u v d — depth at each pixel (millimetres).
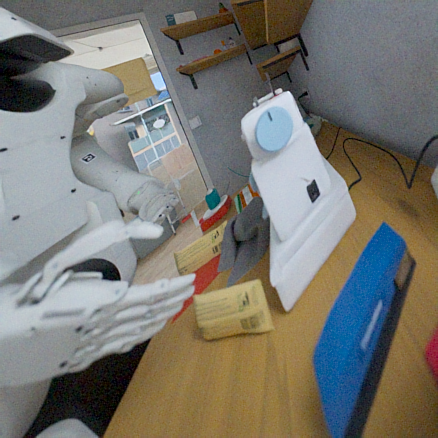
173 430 171
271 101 252
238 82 1450
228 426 155
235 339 213
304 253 223
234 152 1340
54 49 325
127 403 212
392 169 330
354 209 272
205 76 1344
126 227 182
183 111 1238
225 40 1463
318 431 131
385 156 375
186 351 230
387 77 365
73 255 160
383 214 259
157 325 196
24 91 283
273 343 191
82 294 158
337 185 270
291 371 165
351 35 431
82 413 225
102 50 1829
